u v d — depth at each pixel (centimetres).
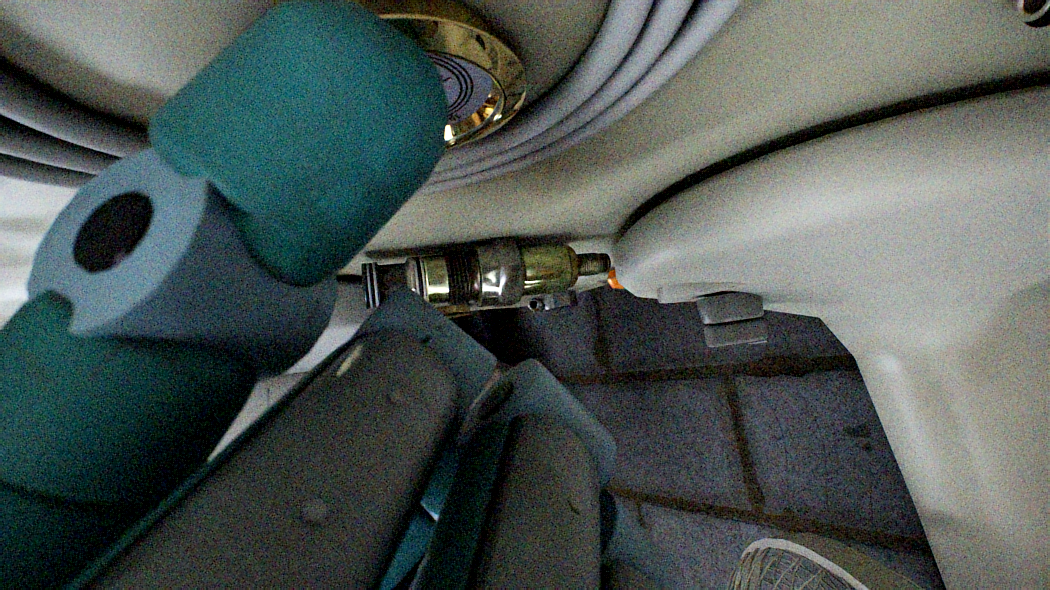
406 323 6.7
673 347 84.4
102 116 9.3
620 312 93.5
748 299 22.1
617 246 25.2
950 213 14.2
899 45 11.1
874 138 14.0
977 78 13.5
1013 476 19.6
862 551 62.8
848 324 23.4
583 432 7.5
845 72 12.0
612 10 7.9
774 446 71.3
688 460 82.4
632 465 91.8
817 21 9.7
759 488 73.1
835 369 64.9
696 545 81.5
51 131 8.4
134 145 9.6
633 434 91.5
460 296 22.6
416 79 5.1
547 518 5.4
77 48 7.5
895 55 11.5
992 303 19.6
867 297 20.1
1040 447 19.5
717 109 13.0
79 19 7.0
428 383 5.9
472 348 7.1
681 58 9.1
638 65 9.2
